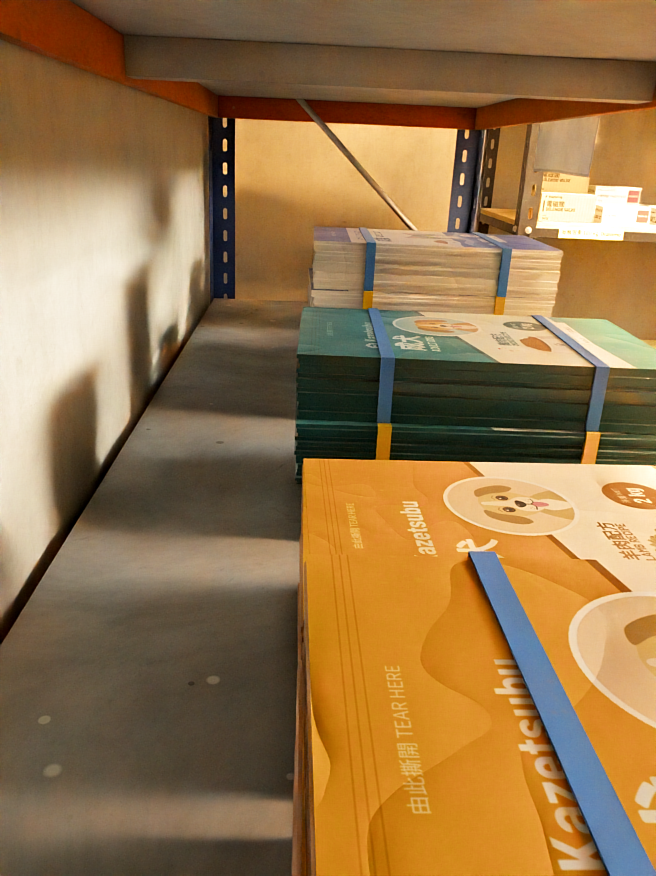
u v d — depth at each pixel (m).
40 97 0.639
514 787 0.212
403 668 0.259
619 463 0.687
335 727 0.231
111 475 0.837
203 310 1.769
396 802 0.205
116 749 0.459
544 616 0.293
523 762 0.221
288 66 0.814
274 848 0.399
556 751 0.224
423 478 0.558
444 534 0.477
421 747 0.225
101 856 0.390
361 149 2.063
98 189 0.829
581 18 0.596
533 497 0.535
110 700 0.499
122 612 0.594
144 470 0.853
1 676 0.517
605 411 0.671
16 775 0.437
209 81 0.838
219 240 1.797
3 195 0.567
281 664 0.542
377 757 0.220
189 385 1.164
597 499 0.537
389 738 0.228
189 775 0.443
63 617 0.584
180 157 1.371
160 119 1.171
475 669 0.260
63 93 0.699
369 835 0.195
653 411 0.671
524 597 0.305
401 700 0.244
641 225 1.744
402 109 1.689
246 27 0.717
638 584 0.318
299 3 0.588
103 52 0.724
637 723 0.239
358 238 0.991
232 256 1.812
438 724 0.234
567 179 1.773
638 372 0.659
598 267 2.195
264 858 0.393
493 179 2.086
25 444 0.630
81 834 0.402
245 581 0.644
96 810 0.417
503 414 0.673
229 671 0.532
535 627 0.285
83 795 0.426
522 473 0.576
